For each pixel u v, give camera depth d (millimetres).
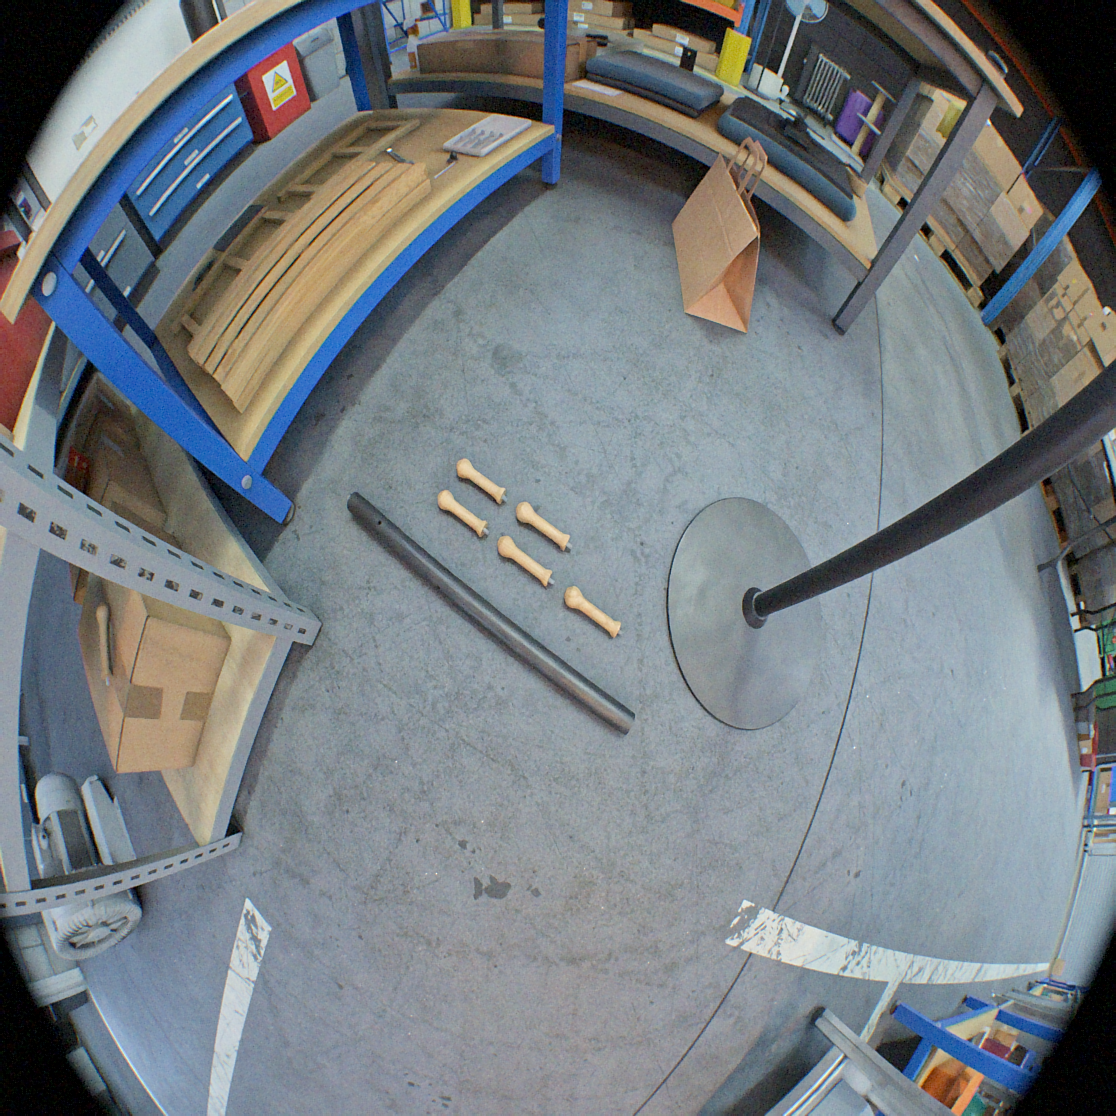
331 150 597
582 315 689
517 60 628
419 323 672
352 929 424
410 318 675
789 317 747
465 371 646
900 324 845
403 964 419
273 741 484
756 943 444
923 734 529
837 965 415
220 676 407
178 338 466
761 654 547
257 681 413
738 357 693
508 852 479
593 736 522
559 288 705
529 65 635
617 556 582
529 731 520
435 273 709
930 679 558
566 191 806
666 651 554
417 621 546
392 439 610
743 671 541
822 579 376
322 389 632
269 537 560
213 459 354
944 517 190
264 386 429
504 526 584
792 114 1404
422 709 518
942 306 1009
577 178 829
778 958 433
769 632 555
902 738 528
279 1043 315
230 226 568
